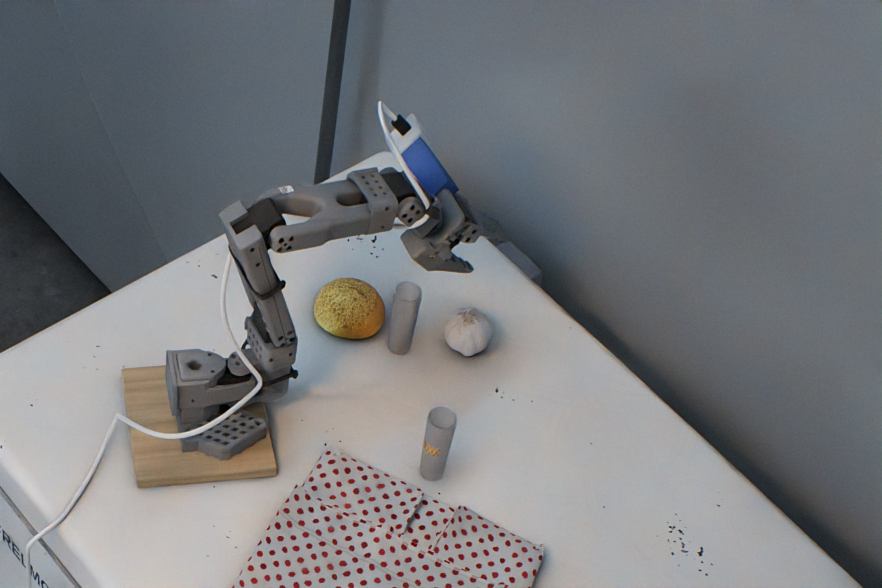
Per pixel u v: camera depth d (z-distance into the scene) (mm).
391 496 1720
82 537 1676
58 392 1782
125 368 1790
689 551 1705
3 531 1832
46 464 1726
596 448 1777
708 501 1744
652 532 1717
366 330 1833
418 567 1664
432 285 1902
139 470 1712
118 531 1682
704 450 1784
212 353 1709
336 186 1613
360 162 2020
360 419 1782
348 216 1589
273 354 1677
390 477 1736
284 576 1651
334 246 1929
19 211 3180
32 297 3054
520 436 1781
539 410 1803
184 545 1677
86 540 1674
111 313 1851
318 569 1658
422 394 1807
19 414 1762
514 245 1978
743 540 1717
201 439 1716
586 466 1762
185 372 1692
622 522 1722
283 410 1784
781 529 1728
